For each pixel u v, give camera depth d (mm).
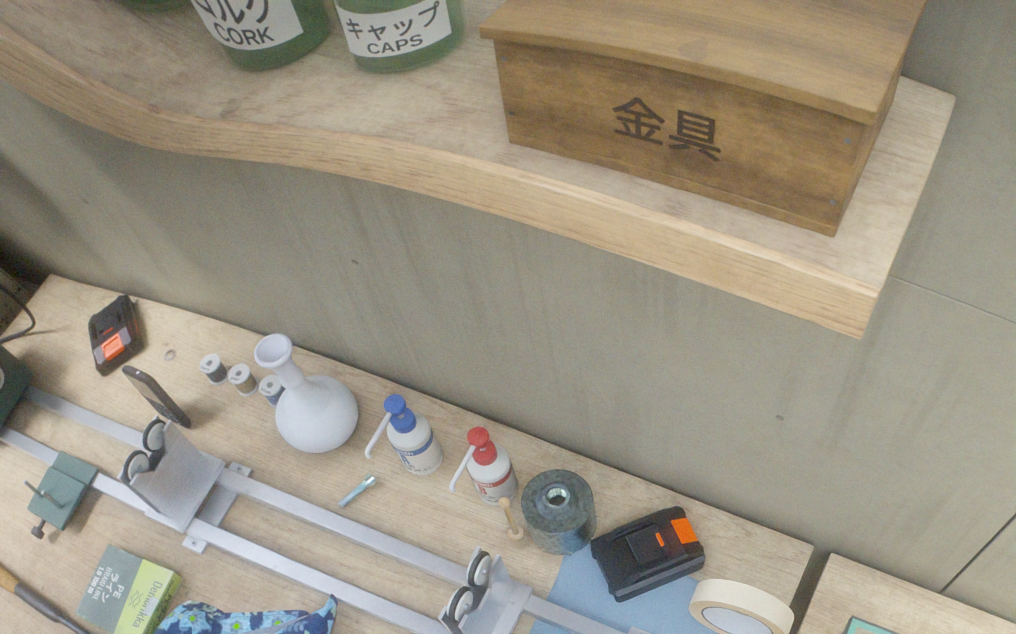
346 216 751
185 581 960
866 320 361
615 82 329
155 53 422
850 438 762
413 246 760
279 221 797
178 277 1000
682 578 961
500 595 886
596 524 976
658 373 793
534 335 820
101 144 750
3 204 980
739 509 982
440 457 991
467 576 821
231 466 997
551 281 729
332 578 940
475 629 853
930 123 394
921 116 396
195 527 959
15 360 984
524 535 951
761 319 663
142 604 926
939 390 653
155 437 875
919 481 779
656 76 319
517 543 959
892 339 623
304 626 915
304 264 864
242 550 950
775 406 764
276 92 409
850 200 376
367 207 727
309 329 1008
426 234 735
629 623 945
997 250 504
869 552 948
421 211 705
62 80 405
